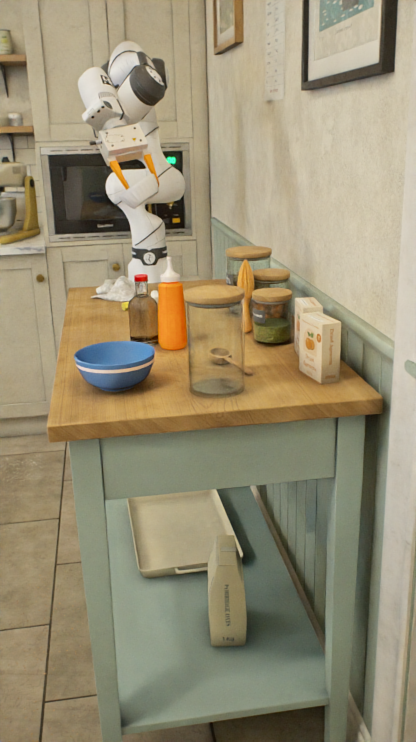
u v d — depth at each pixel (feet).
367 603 4.728
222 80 8.577
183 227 10.208
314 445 4.195
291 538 6.738
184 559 6.469
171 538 6.809
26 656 6.367
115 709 4.575
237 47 7.579
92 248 10.085
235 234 8.277
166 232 10.192
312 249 5.436
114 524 7.099
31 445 10.689
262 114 6.698
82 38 9.237
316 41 4.884
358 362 4.546
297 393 4.125
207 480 4.156
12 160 11.357
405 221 3.543
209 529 6.944
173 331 4.943
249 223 7.658
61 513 8.749
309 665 5.167
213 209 9.997
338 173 4.721
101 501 4.067
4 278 10.047
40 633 6.655
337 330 4.181
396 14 3.647
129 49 6.578
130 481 4.078
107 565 4.212
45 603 7.079
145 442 4.016
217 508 7.307
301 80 5.142
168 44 9.424
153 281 7.640
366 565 4.690
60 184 9.754
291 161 5.830
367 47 3.987
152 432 3.875
